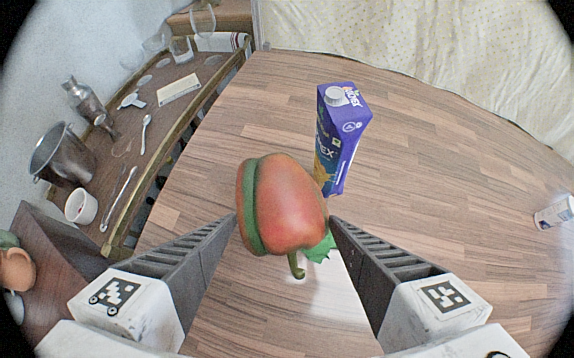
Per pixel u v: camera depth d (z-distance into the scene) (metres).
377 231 0.261
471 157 0.326
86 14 0.334
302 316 0.211
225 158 0.314
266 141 0.329
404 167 0.310
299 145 0.326
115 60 0.537
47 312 0.176
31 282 0.185
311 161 0.312
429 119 0.369
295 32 0.431
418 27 0.330
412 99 0.397
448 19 0.279
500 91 0.345
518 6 0.168
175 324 0.054
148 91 0.574
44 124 0.342
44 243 0.242
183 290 0.065
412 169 0.309
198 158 0.313
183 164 0.308
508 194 0.286
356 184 0.295
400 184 0.295
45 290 0.197
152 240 0.248
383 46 0.396
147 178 0.405
